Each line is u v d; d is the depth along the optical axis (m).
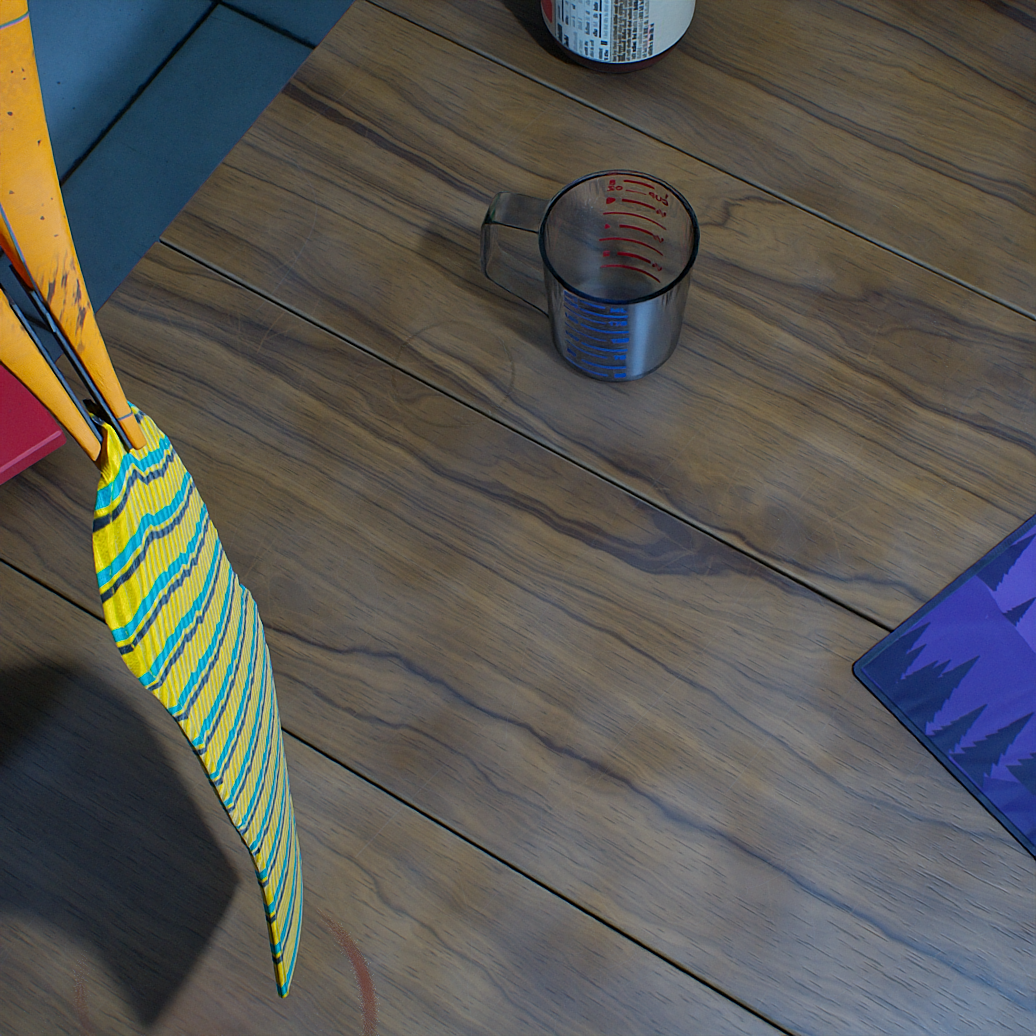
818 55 1.020
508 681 0.876
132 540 0.487
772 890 0.831
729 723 0.864
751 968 0.818
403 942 0.827
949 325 0.947
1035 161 0.987
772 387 0.936
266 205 0.991
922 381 0.935
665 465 0.920
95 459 0.479
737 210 0.980
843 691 0.869
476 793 0.854
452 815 0.850
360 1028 0.812
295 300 0.966
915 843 0.838
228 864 0.844
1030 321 0.947
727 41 1.026
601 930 0.826
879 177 0.986
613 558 0.900
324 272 0.972
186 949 0.829
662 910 0.829
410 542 0.907
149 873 0.843
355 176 0.996
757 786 0.851
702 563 0.897
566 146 1.000
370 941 0.827
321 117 1.013
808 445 0.922
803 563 0.896
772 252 0.969
